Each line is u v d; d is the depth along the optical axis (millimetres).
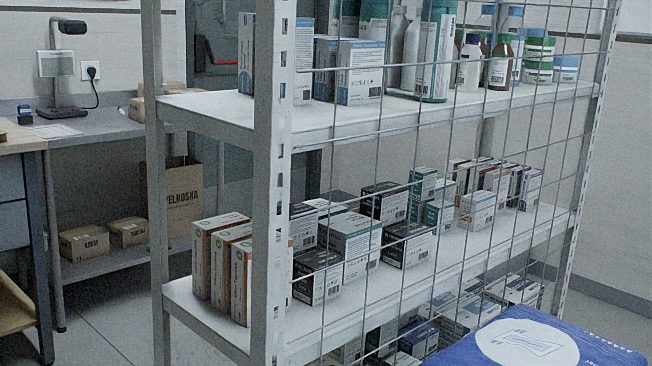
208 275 1045
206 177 3385
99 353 2283
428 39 1047
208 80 3232
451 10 1032
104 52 2727
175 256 3144
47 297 2117
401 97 1126
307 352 940
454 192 1565
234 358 937
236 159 3502
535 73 1408
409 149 3603
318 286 1053
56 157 2692
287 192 817
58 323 2389
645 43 2582
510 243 1387
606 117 2752
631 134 2687
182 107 919
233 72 3336
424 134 3504
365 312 1047
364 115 933
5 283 2381
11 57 2460
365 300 1006
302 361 937
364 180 3913
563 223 1556
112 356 2269
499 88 1279
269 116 766
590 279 2941
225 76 3303
